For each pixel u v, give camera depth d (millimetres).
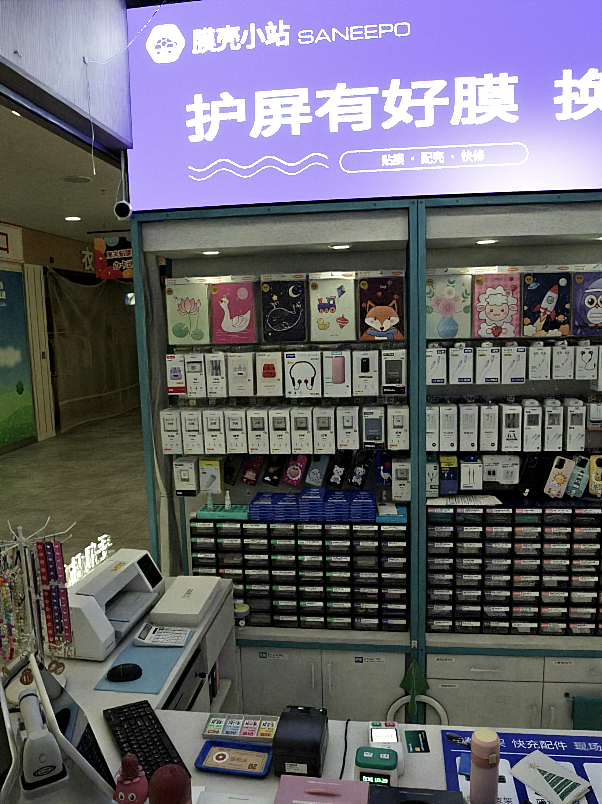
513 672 2505
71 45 1907
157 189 2406
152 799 1143
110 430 11107
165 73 2340
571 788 1321
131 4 2366
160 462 2941
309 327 2793
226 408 2700
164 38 2322
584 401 2659
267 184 2350
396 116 2256
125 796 1185
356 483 2763
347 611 2654
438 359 2514
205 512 2655
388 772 1299
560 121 2186
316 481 2785
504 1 2153
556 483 2540
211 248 2466
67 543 5318
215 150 2357
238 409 2652
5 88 1710
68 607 1744
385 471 2740
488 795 1278
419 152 2264
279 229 2404
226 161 2358
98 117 2100
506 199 2250
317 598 2635
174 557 3029
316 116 2292
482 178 2248
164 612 2160
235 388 2630
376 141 2278
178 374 2654
